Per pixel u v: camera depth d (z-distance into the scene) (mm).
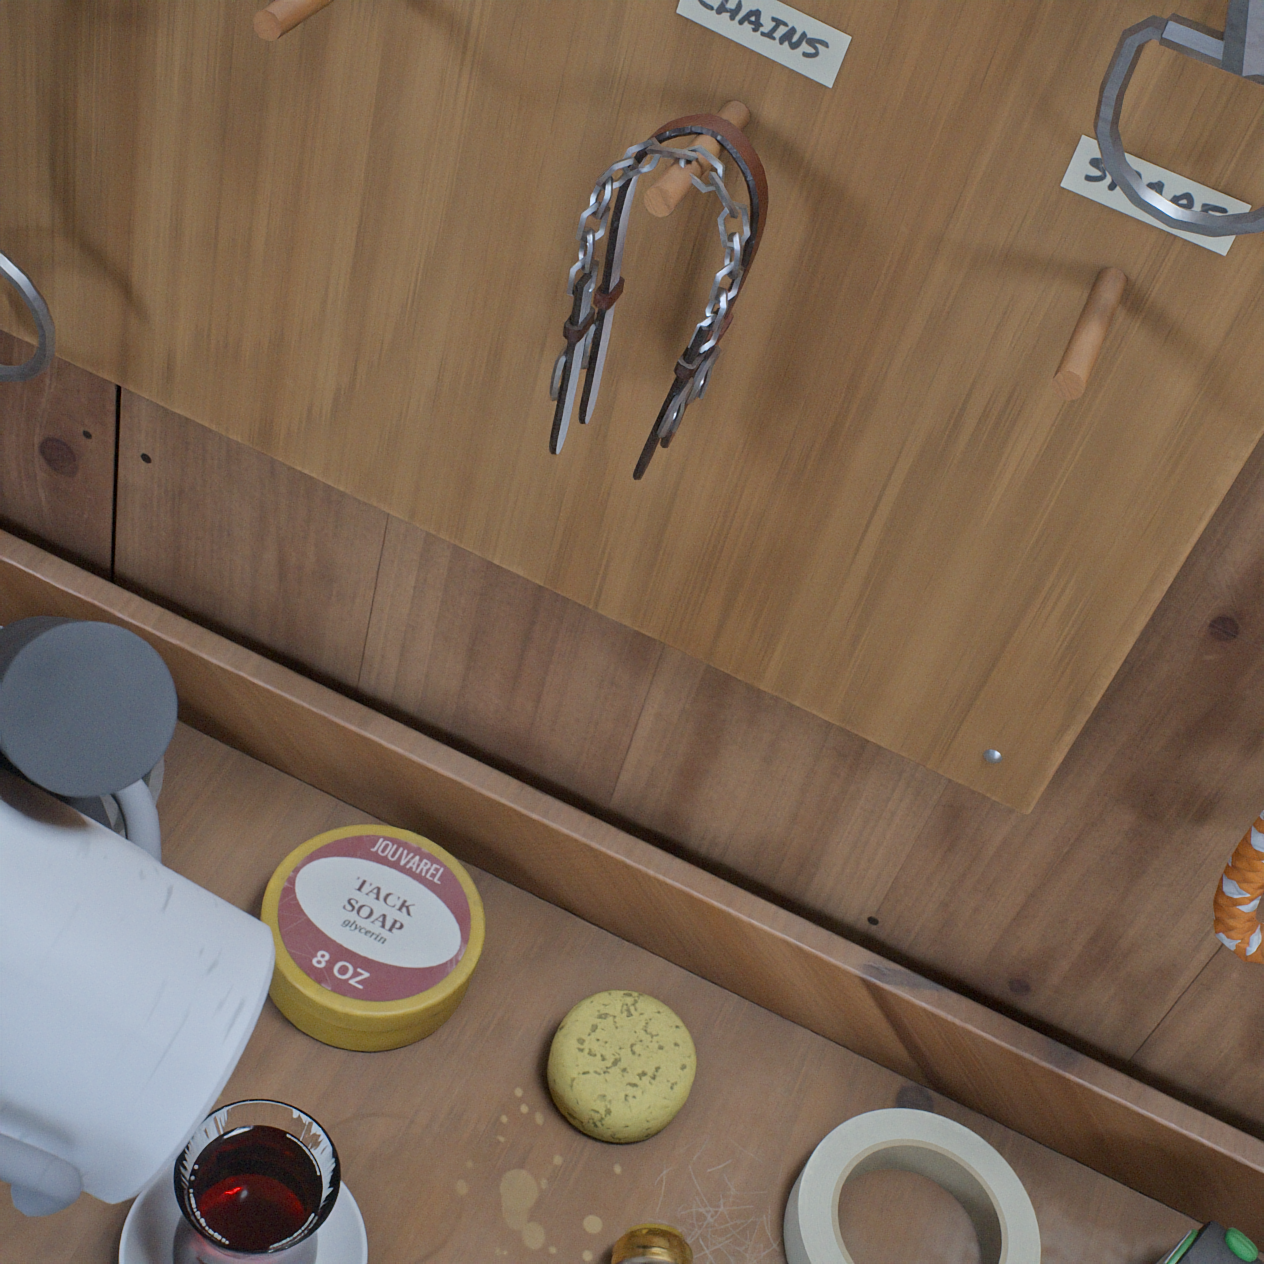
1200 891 891
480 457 858
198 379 894
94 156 831
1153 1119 960
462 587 948
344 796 1043
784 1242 947
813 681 869
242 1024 423
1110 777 867
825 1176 945
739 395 782
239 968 429
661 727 958
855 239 716
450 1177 933
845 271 726
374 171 780
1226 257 665
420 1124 946
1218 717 822
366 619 990
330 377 862
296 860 977
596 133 729
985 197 685
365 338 839
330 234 809
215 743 1053
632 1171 954
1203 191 653
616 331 785
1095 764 865
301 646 1023
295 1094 943
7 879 408
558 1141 956
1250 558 765
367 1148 934
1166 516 742
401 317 824
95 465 993
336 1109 942
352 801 1043
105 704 411
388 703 1027
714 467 811
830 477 791
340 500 940
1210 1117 966
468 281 797
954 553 792
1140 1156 983
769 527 821
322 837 987
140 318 883
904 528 794
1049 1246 974
